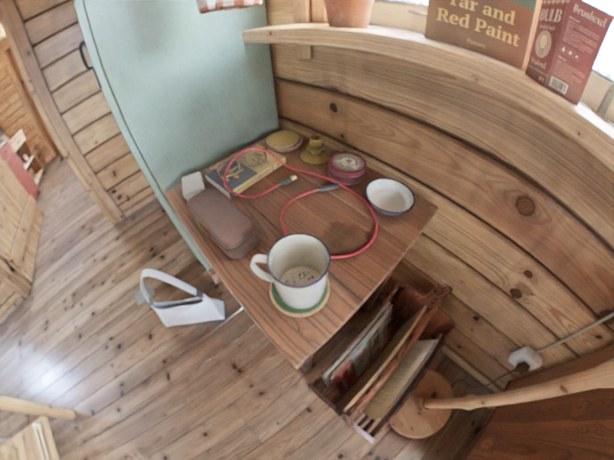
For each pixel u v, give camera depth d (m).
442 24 0.213
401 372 0.536
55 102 0.683
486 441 0.331
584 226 0.209
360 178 0.496
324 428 0.605
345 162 0.502
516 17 0.139
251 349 0.814
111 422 0.551
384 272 0.356
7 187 0.958
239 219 0.381
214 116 0.582
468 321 0.566
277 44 0.554
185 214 0.473
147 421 0.590
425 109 0.382
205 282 1.019
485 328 0.517
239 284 0.360
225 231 0.366
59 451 0.361
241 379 0.736
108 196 1.179
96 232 1.279
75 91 0.742
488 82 0.162
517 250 0.357
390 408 0.439
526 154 0.266
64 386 0.602
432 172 0.449
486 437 0.346
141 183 1.324
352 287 0.344
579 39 0.070
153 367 0.749
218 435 0.588
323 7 0.387
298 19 0.439
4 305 0.744
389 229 0.413
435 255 0.562
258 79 0.603
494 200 0.359
